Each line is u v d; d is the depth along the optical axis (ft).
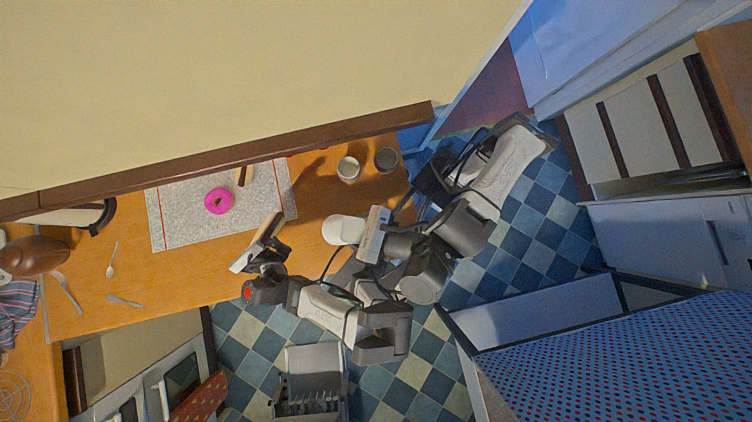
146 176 1.033
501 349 3.380
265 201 2.891
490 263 5.752
